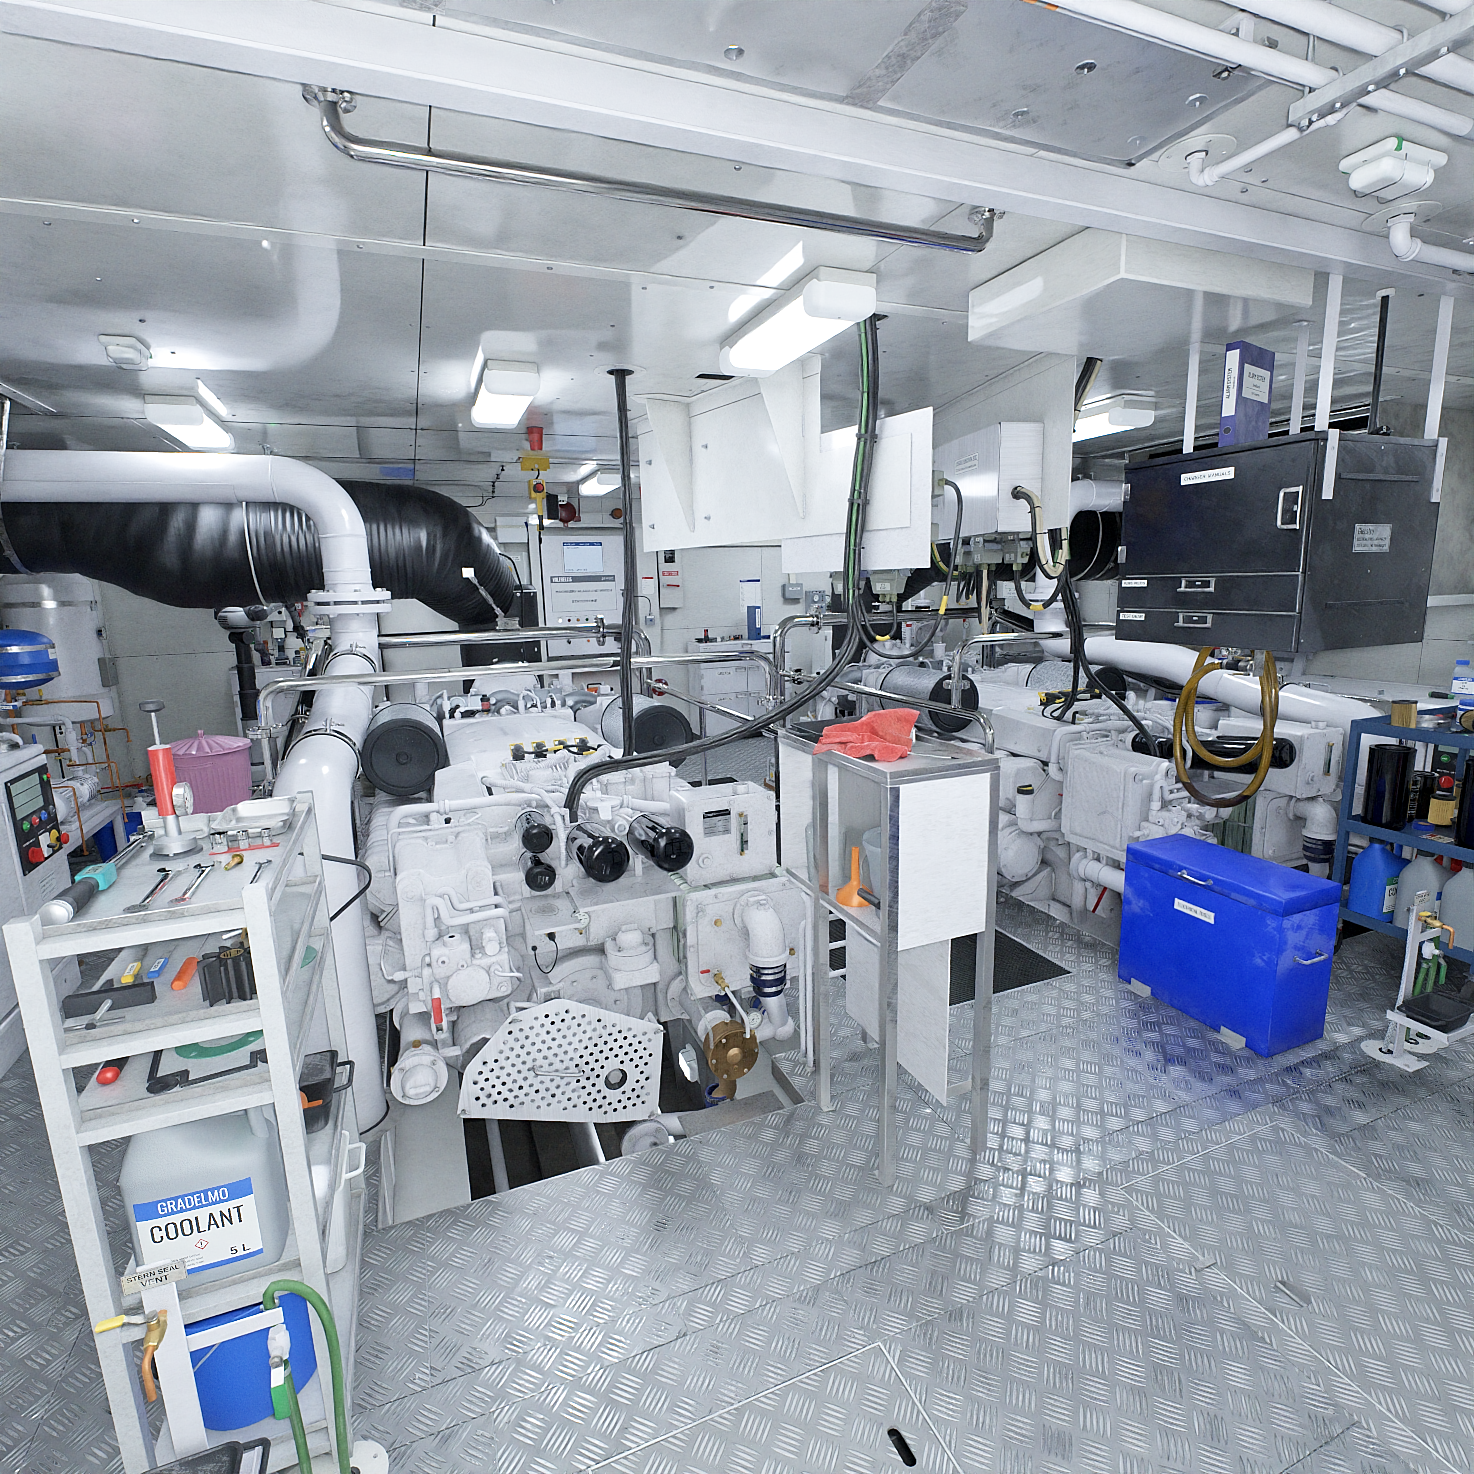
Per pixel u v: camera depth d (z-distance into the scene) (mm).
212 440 3343
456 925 2149
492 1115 2188
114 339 2254
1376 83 984
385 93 1069
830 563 2755
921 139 1347
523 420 3584
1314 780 3361
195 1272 1245
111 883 1279
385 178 1448
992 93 1189
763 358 2361
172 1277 1130
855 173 1319
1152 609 2473
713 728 7402
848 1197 1911
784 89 1200
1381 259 1825
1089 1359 1495
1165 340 2137
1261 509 2108
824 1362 1505
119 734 5859
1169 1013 2666
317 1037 2096
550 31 1059
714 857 2596
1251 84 1195
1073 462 5421
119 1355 1186
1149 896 2749
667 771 2841
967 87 1174
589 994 2683
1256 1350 1501
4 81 1137
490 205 1565
